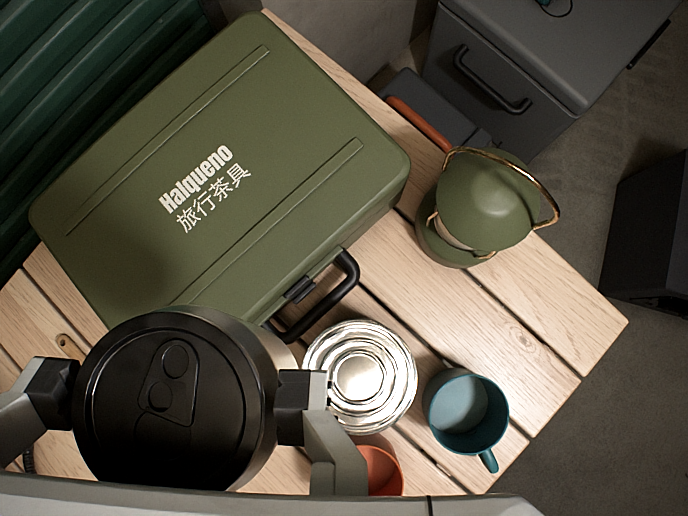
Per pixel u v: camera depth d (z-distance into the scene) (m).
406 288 0.544
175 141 0.447
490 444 0.453
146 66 0.834
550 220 0.366
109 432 0.133
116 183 0.441
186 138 0.447
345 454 0.116
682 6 1.312
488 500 0.098
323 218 0.434
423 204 0.507
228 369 0.138
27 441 0.132
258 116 0.447
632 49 0.862
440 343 0.536
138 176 0.444
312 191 0.435
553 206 0.339
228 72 0.451
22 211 0.841
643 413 1.183
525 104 0.972
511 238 0.400
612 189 1.254
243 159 0.443
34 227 0.443
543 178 1.263
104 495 0.096
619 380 1.196
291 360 0.223
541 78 0.887
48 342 0.550
